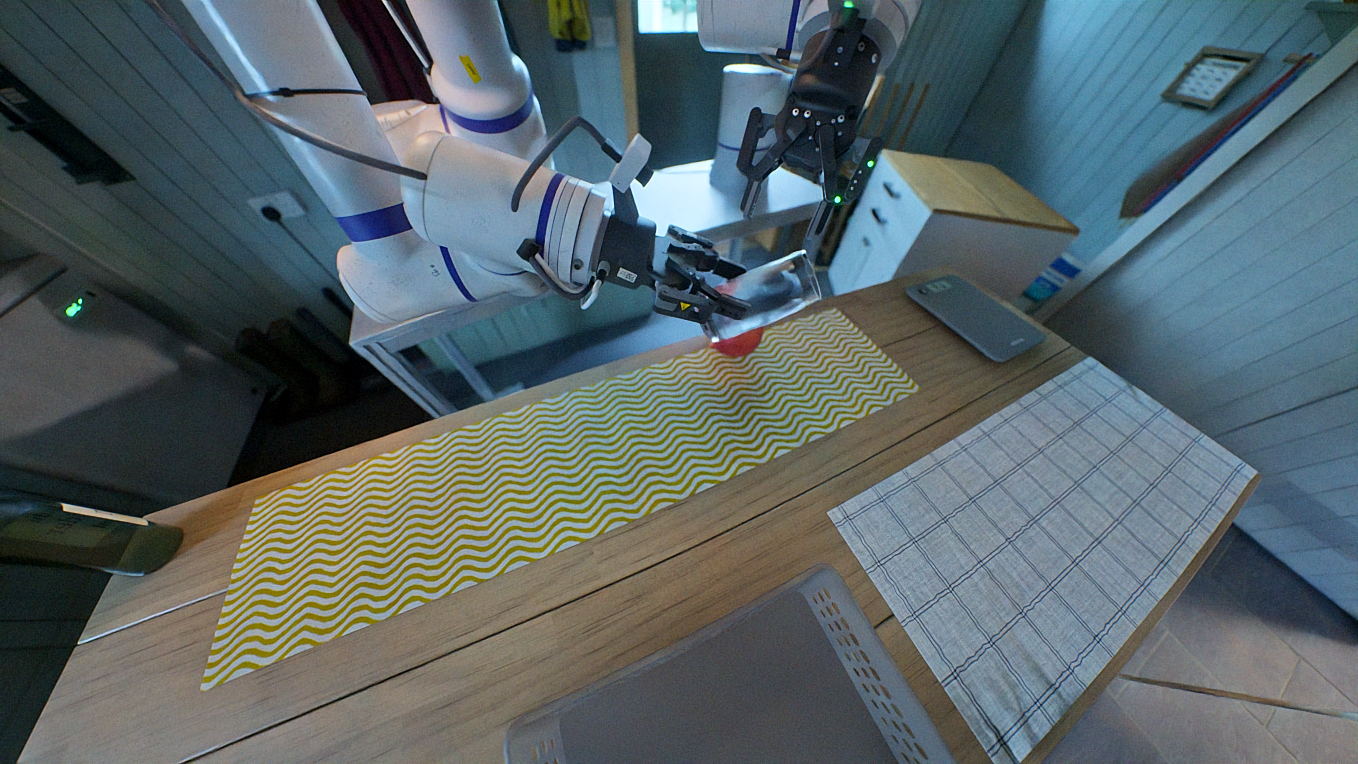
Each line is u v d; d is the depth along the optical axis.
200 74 0.783
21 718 0.593
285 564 0.310
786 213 0.879
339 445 1.352
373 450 0.397
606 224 0.286
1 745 0.559
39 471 0.743
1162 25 1.220
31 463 0.727
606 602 0.303
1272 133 0.821
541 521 0.348
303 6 0.205
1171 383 1.192
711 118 1.700
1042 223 1.071
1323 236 0.800
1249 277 0.945
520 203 0.250
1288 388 0.933
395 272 0.327
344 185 0.266
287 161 0.999
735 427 0.422
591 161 1.430
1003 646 0.274
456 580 0.309
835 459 0.396
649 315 1.882
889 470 0.386
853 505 0.360
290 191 1.052
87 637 0.261
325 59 0.224
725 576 0.318
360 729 0.237
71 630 0.703
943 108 1.920
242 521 0.337
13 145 0.710
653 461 0.393
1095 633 0.276
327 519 0.340
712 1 0.328
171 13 0.692
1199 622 0.936
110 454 0.880
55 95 0.690
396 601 0.295
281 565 0.310
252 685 0.250
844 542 0.336
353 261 0.315
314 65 0.219
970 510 0.353
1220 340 1.043
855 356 0.501
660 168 1.813
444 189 0.236
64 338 0.847
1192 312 1.086
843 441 0.411
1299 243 0.840
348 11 0.737
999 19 1.584
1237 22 1.061
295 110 0.225
